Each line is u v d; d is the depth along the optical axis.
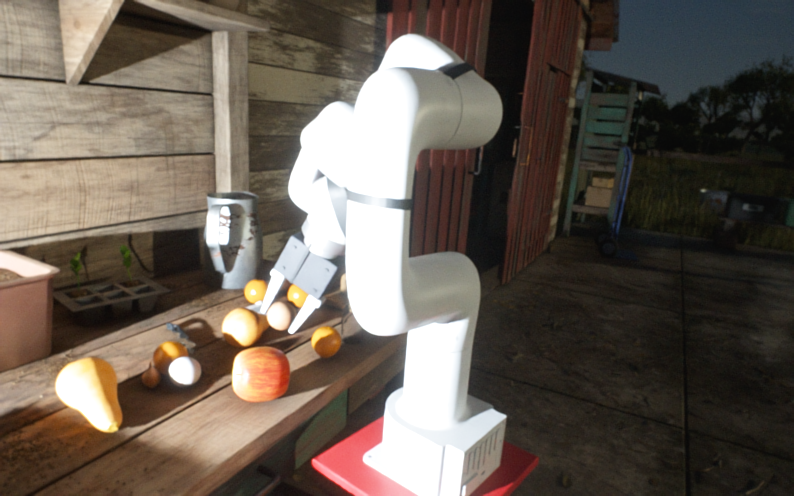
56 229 0.986
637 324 3.550
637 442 2.198
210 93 1.260
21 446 0.606
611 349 3.113
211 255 1.100
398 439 0.634
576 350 3.063
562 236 6.180
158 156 1.158
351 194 0.514
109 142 1.047
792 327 3.713
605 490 1.891
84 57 0.923
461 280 0.587
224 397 0.738
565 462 2.033
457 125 0.520
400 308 0.523
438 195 2.573
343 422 0.930
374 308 0.524
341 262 0.776
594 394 2.570
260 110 1.471
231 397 0.739
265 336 0.941
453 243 2.891
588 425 2.298
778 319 3.860
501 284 4.031
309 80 1.636
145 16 1.069
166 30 1.113
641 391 2.634
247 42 1.259
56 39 0.926
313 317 1.042
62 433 0.635
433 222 2.580
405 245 0.505
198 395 0.737
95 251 1.063
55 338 0.876
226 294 1.133
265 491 0.686
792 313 4.020
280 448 0.769
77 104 0.978
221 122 1.263
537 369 2.786
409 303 0.528
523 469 0.682
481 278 4.328
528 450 2.091
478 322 3.379
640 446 2.172
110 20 0.887
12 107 0.885
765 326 3.693
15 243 0.928
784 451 2.211
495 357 2.890
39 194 0.948
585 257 5.292
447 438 0.610
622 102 5.608
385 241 0.499
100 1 0.868
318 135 0.661
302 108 1.631
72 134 0.980
